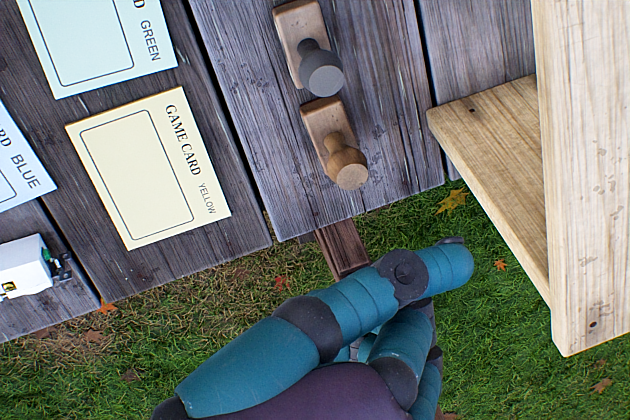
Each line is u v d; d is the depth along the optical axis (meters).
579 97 0.350
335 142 0.612
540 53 0.342
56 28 0.529
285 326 0.224
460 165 0.602
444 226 2.014
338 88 0.539
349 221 1.269
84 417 2.112
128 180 0.620
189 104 0.596
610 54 0.339
